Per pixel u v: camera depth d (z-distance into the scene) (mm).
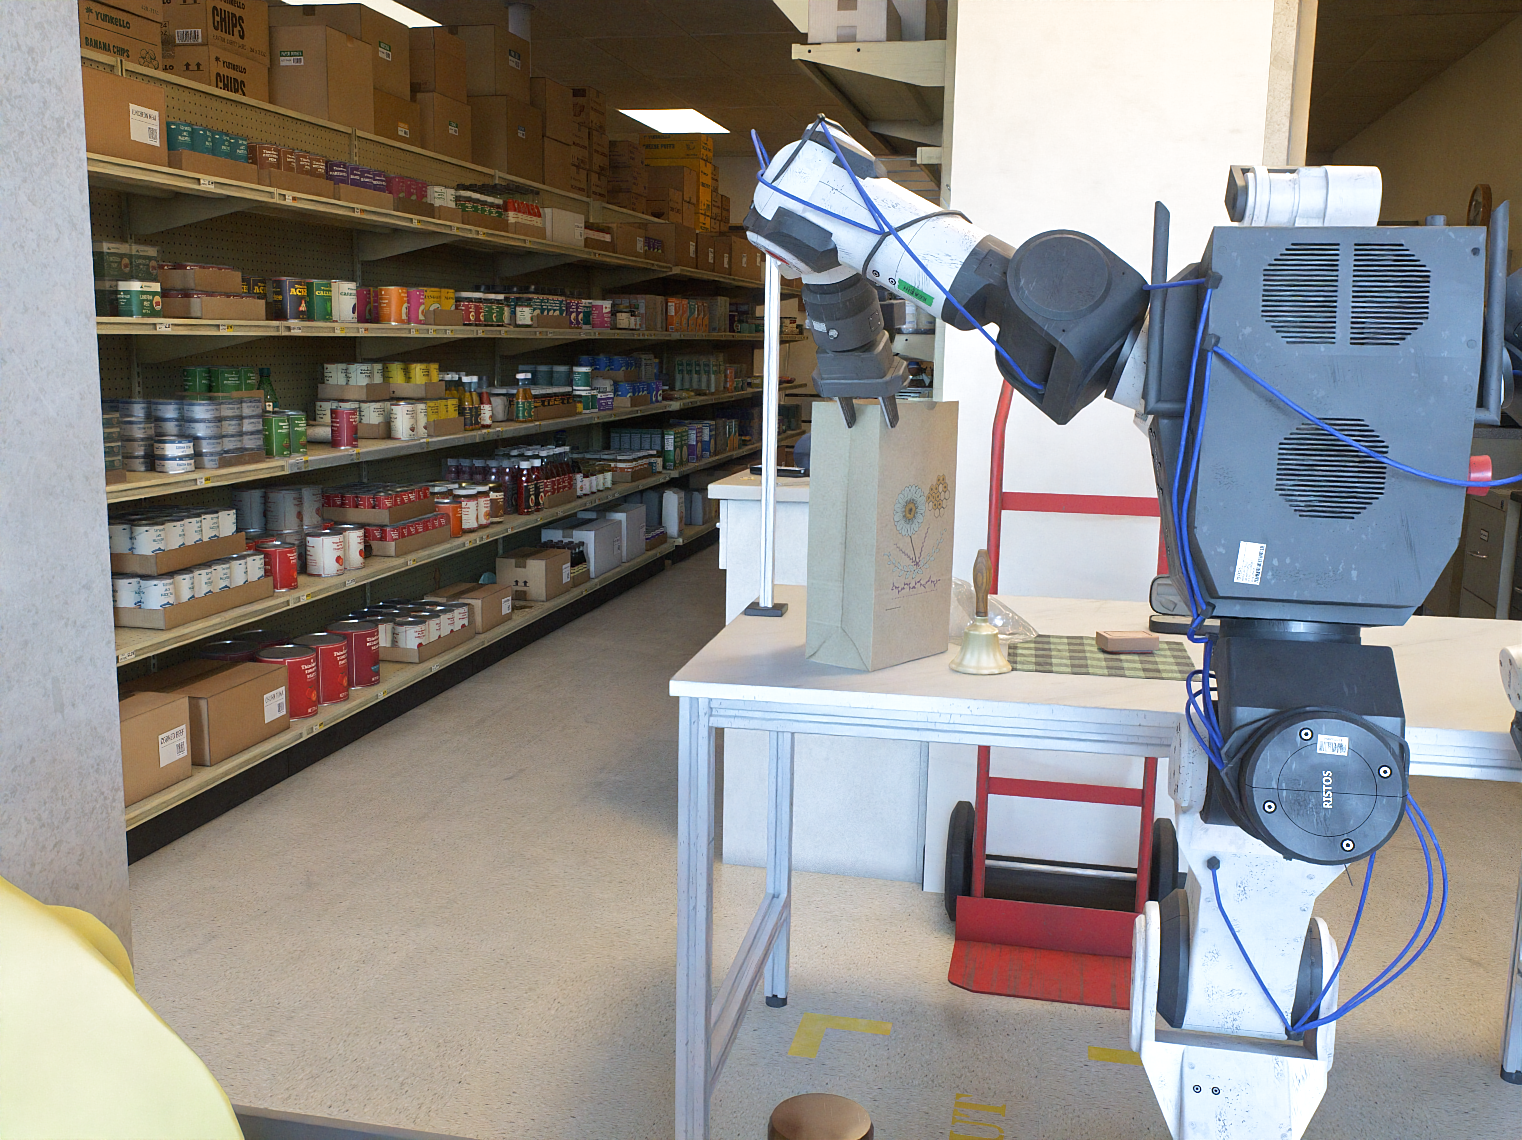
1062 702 1724
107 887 706
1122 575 2949
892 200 1319
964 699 1734
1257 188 1270
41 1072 291
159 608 3301
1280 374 1096
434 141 5592
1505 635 2177
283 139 4400
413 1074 2335
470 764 4012
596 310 6281
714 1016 2086
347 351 4856
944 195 3425
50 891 666
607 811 3638
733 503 3150
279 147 3691
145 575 3379
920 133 4598
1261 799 1061
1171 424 1217
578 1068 2364
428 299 4601
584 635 5753
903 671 1870
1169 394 1219
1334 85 8922
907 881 3202
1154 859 2823
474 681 4964
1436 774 1655
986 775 2822
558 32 7792
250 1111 610
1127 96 2801
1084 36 2800
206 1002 2571
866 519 1836
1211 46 2754
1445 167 8245
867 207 1314
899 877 3205
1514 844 3518
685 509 8024
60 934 321
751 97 9793
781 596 2394
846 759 3188
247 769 3654
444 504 4814
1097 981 2707
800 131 11332
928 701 1742
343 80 4885
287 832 3445
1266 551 1125
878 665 1870
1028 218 2877
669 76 9054
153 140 3152
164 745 3267
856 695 1758
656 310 6991
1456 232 1071
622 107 10337
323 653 4010
